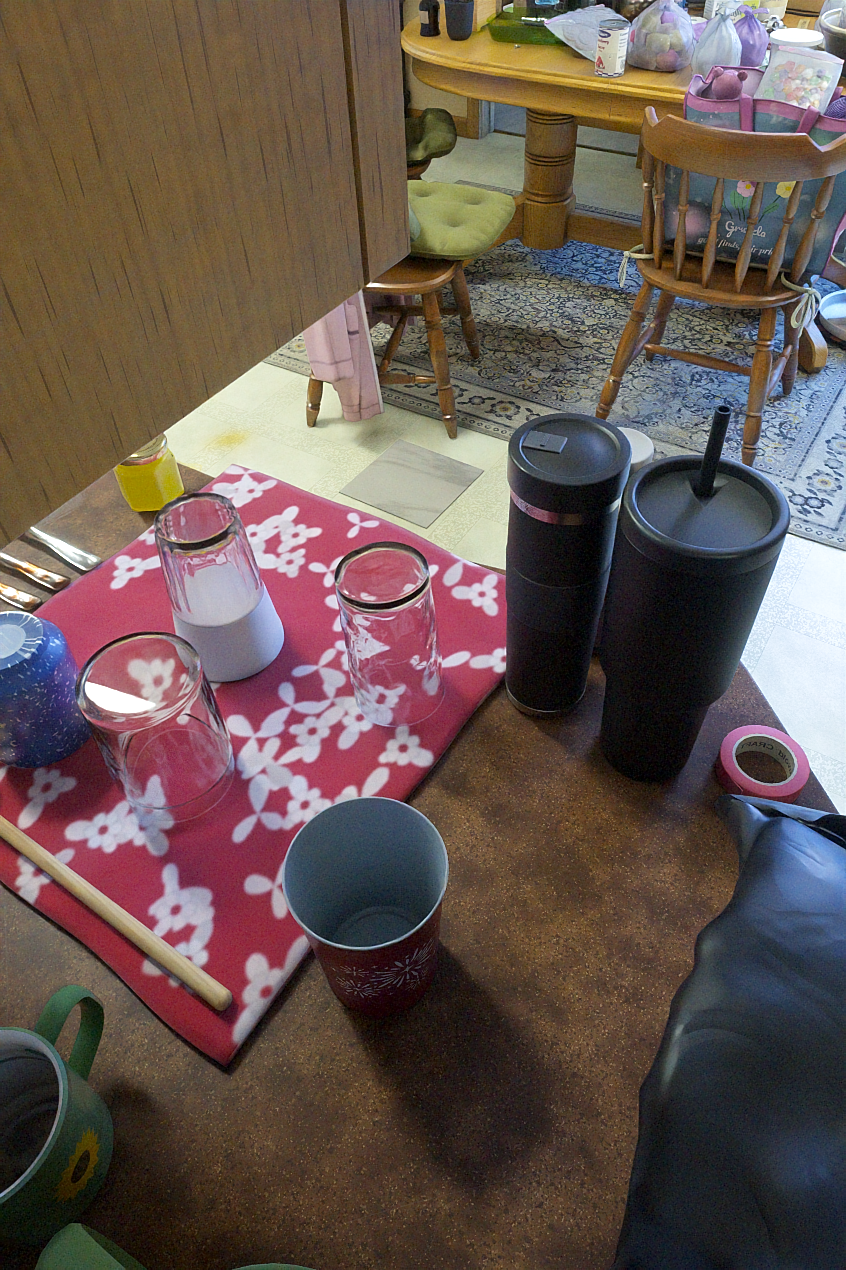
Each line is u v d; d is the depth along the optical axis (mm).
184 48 129
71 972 553
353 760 651
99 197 126
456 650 722
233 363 164
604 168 3865
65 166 120
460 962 550
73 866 596
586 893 579
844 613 1991
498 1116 490
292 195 160
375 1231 455
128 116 126
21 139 113
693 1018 298
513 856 599
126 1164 480
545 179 2965
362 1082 504
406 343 2860
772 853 353
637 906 572
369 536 820
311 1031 525
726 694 689
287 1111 495
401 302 2690
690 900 574
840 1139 274
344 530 827
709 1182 269
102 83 120
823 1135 275
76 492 143
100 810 629
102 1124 459
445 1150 480
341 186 171
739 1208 264
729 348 2779
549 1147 479
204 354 156
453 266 2247
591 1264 443
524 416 2553
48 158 118
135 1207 466
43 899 580
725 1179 269
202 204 143
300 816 620
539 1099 496
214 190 144
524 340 2851
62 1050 521
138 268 137
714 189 1902
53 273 125
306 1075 508
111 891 583
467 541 2198
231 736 671
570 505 515
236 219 151
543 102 2394
